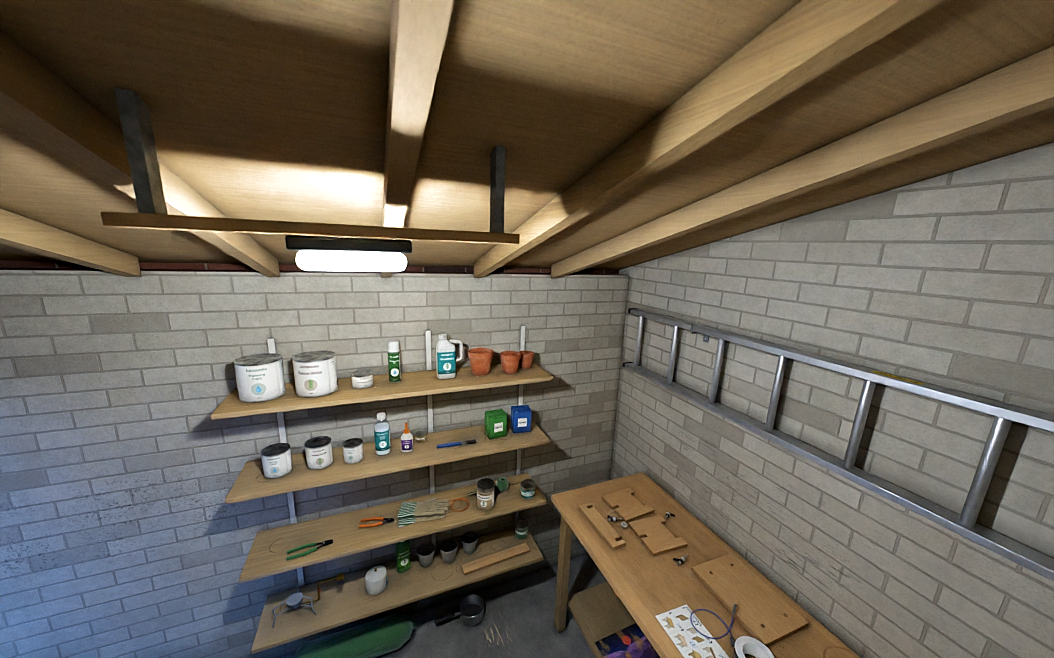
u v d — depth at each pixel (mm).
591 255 1722
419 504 1986
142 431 1544
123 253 1339
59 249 1065
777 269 1485
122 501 1570
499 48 492
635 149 728
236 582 1823
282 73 514
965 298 1017
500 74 541
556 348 2249
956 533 1059
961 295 1024
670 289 2025
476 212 1140
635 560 1641
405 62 406
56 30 426
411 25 359
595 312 2302
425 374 1882
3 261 1363
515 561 2143
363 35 458
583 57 517
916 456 1129
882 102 671
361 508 1990
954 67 585
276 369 1522
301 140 684
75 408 1445
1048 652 921
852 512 1292
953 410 1050
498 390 2157
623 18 455
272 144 692
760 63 491
